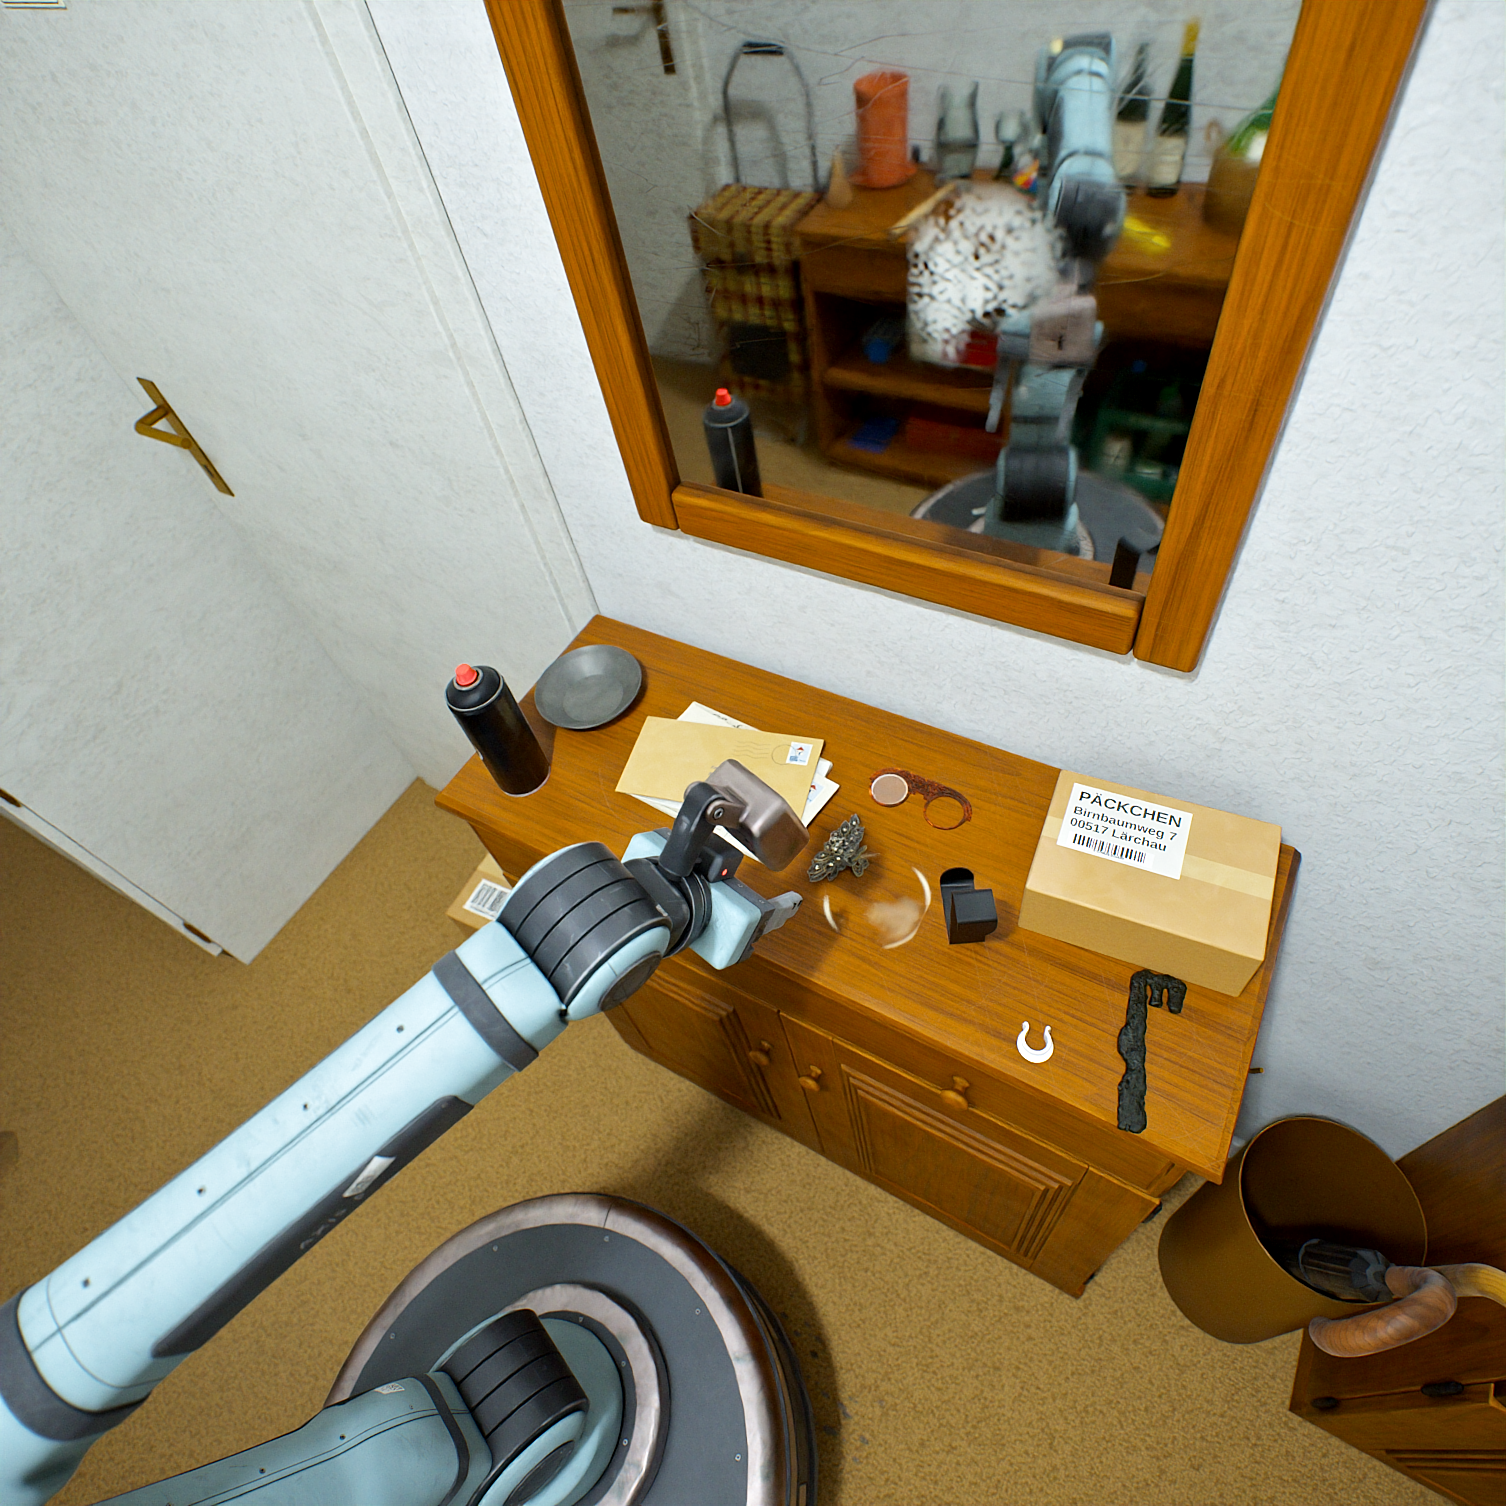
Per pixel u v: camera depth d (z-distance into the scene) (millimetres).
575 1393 895
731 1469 1015
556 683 1138
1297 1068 1233
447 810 1075
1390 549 644
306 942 2031
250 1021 1929
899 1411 1382
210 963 2030
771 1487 1005
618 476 1017
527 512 1137
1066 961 850
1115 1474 1305
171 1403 1514
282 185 900
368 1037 486
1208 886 792
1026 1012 826
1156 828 833
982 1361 1406
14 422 1340
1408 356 551
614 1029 1813
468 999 490
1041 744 995
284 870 2021
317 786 2028
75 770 1567
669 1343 1096
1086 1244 1124
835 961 880
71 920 2153
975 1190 1165
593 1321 1076
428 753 2058
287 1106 468
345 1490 691
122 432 1468
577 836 1010
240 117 860
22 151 1084
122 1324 420
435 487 1181
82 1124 1836
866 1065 1024
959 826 954
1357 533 647
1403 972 976
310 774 2001
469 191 821
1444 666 690
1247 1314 1205
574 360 915
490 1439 838
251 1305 1590
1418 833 823
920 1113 1050
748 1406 1049
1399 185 494
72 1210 1733
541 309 885
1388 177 494
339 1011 1916
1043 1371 1389
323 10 739
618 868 552
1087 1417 1349
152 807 1709
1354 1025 1093
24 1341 412
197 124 896
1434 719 728
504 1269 1169
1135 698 874
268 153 877
